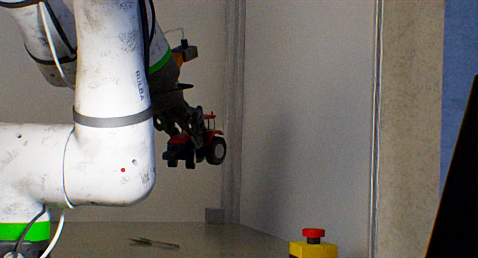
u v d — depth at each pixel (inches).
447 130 71.48
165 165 120.04
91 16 72.88
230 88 120.01
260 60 114.94
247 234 110.35
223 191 120.98
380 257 79.92
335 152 94.62
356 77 90.70
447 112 71.47
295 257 84.23
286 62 107.20
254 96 116.56
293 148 104.67
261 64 114.59
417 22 75.07
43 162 76.06
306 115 101.56
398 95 77.66
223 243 102.46
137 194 76.49
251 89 117.62
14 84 116.17
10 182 76.64
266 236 109.11
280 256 94.58
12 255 74.59
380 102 82.12
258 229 114.12
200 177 120.97
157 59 89.51
